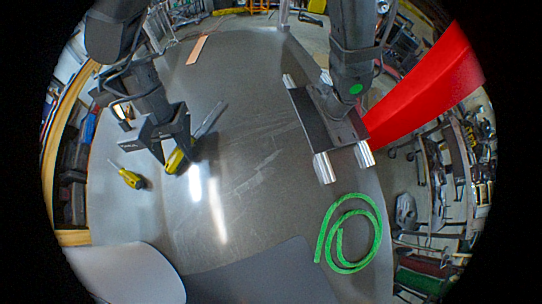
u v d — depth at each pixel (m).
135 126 0.116
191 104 0.314
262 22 2.022
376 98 1.166
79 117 0.374
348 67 0.137
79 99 0.393
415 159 1.153
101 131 0.269
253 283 0.184
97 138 0.258
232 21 2.032
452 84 0.176
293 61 0.397
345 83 0.168
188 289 0.162
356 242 0.221
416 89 0.360
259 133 0.294
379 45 0.096
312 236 0.227
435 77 0.232
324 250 0.216
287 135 0.296
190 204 0.233
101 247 0.077
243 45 0.423
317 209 0.246
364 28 0.081
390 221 0.893
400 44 1.844
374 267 0.193
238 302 0.163
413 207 0.898
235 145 0.281
